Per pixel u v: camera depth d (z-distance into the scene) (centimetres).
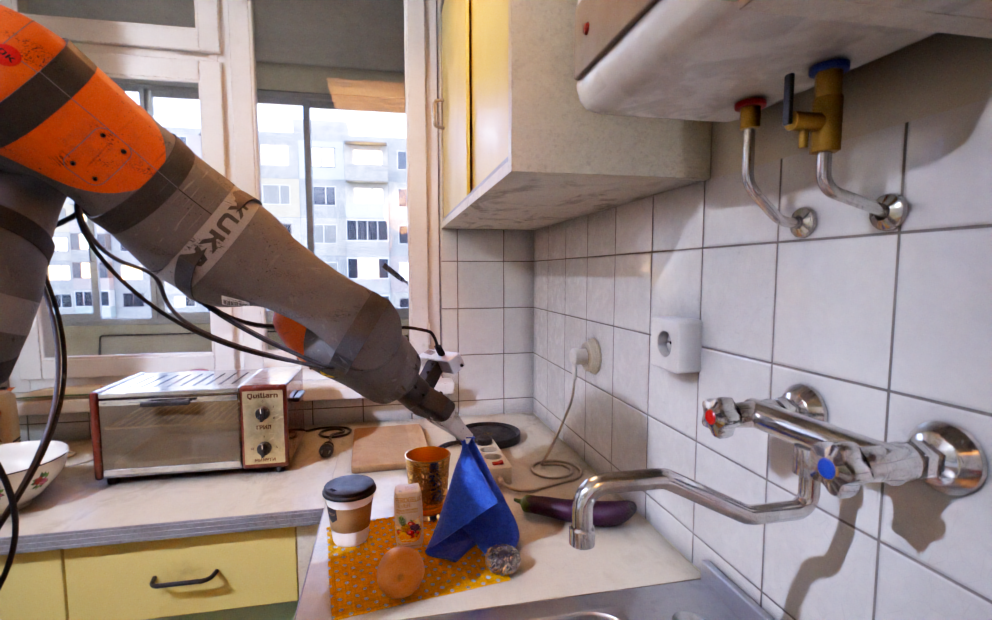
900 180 46.8
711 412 55.1
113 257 59.2
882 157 48.5
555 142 68.9
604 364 111.9
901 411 47.2
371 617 68.2
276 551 101.1
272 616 106.2
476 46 103.0
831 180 45.6
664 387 87.7
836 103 44.4
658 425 89.9
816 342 56.4
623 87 52.1
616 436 106.7
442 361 76.8
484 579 76.4
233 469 119.8
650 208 91.1
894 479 40.9
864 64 46.7
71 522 94.5
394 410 159.3
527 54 67.1
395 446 130.1
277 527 98.4
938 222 43.7
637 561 81.2
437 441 139.2
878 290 49.1
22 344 48.3
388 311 64.5
